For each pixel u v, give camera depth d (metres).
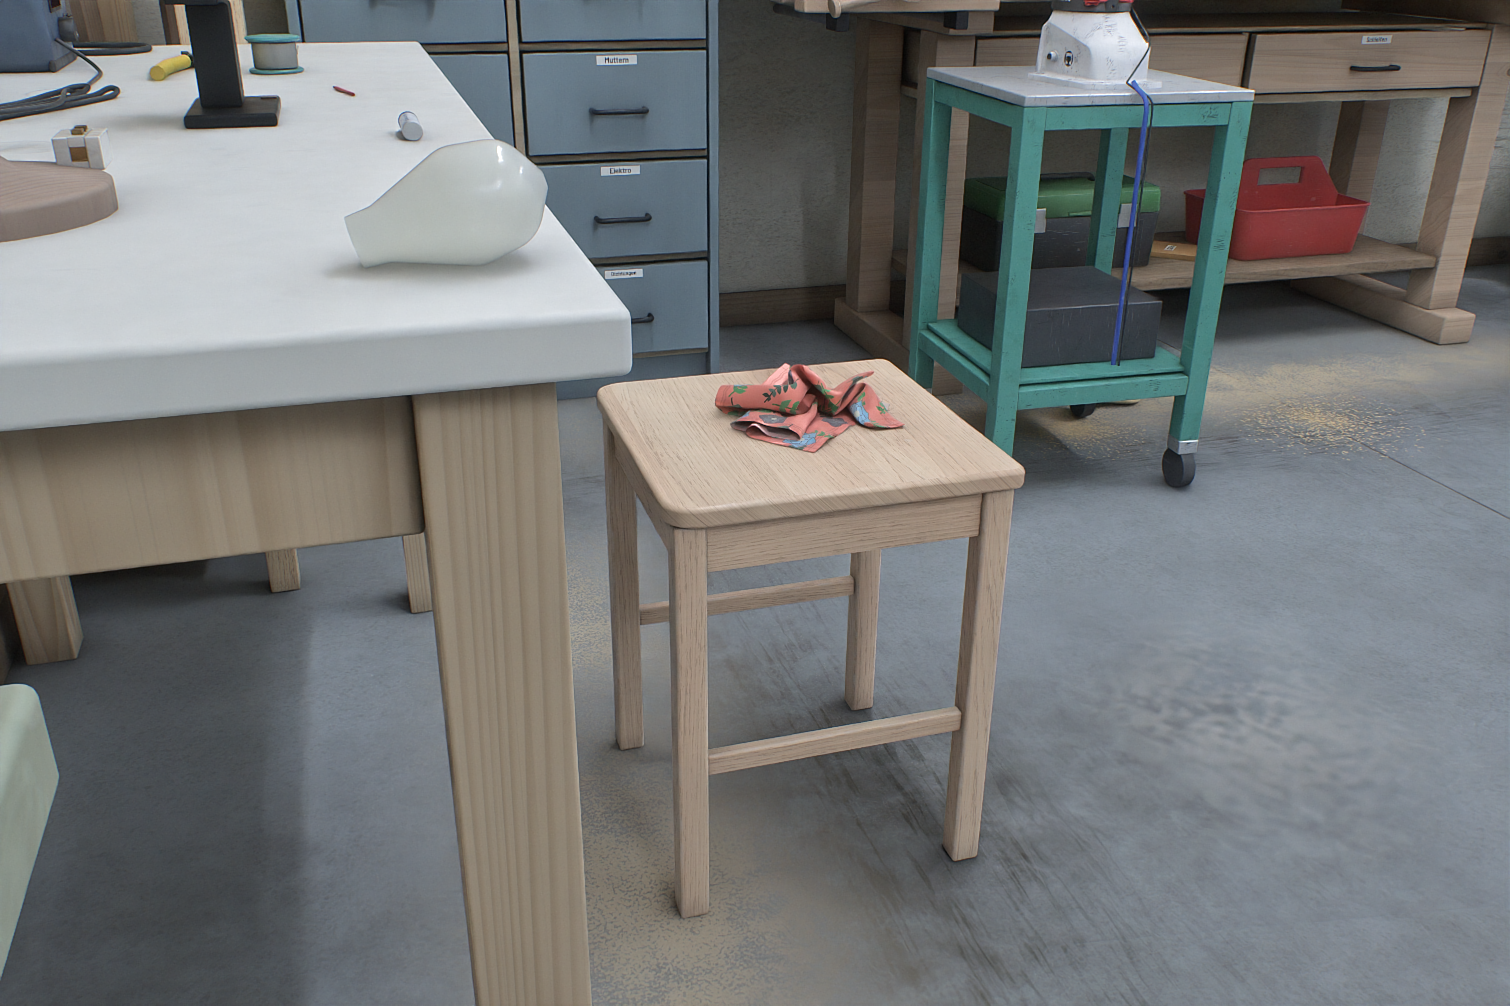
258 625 1.791
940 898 1.307
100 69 1.251
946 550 2.026
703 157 2.531
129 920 1.267
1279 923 1.280
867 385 1.282
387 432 0.559
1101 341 2.174
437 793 1.454
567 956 0.681
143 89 1.149
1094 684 1.676
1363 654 1.751
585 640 1.764
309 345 0.495
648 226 2.509
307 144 0.889
